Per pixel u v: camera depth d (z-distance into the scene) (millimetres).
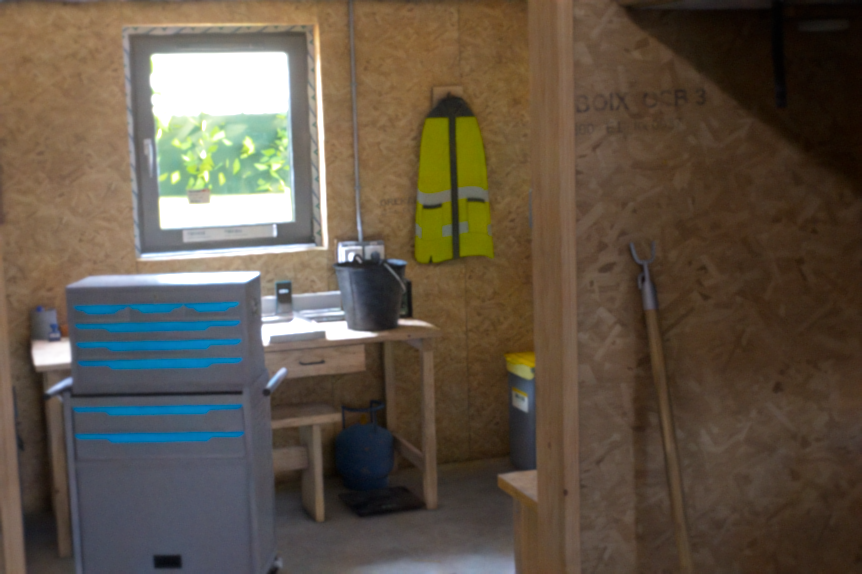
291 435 5827
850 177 2449
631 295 2333
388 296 5283
